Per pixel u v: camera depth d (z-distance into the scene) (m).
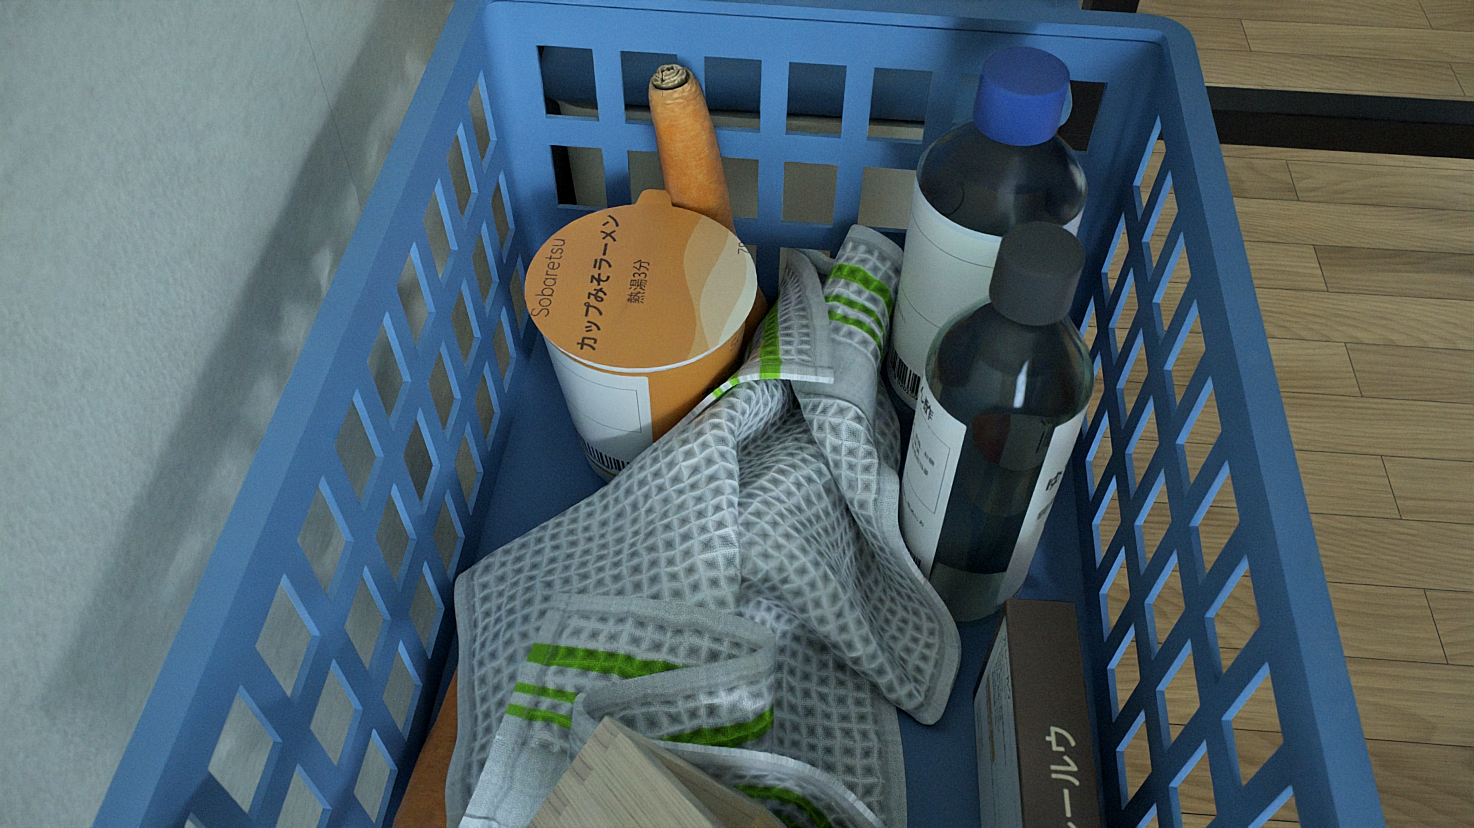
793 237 0.590
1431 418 1.219
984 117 0.450
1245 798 0.344
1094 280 0.576
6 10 0.308
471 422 0.529
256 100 0.450
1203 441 1.197
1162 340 0.461
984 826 0.463
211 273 0.425
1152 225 0.495
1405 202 1.427
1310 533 0.330
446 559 0.745
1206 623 0.388
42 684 0.343
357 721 0.420
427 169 0.451
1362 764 0.289
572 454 0.587
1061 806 0.398
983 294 0.486
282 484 0.338
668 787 0.341
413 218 0.439
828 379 0.500
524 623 0.462
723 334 0.490
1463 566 1.108
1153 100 0.504
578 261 0.516
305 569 0.367
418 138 0.434
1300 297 1.325
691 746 0.397
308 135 0.499
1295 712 0.317
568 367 0.500
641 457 0.518
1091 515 0.541
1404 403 1.231
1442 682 1.034
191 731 0.305
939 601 0.496
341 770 0.408
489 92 0.522
